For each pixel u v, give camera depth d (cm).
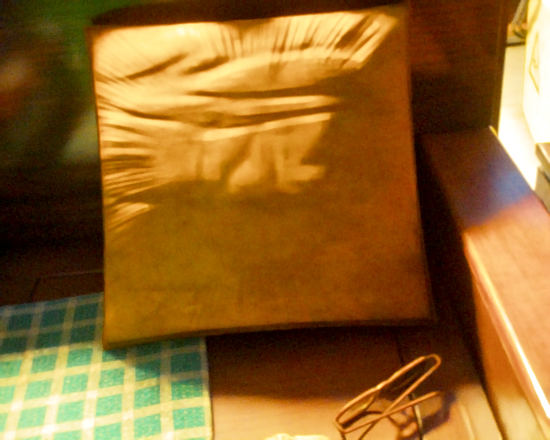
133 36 79.4
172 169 74.2
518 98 217.9
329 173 73.8
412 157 81.4
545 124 177.3
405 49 80.2
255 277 74.6
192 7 84.3
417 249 78.2
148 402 74.1
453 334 79.6
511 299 65.8
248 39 77.0
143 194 75.2
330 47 76.3
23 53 86.6
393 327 81.8
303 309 76.4
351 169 74.4
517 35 202.1
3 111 90.6
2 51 86.3
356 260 74.7
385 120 76.4
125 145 76.1
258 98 74.8
